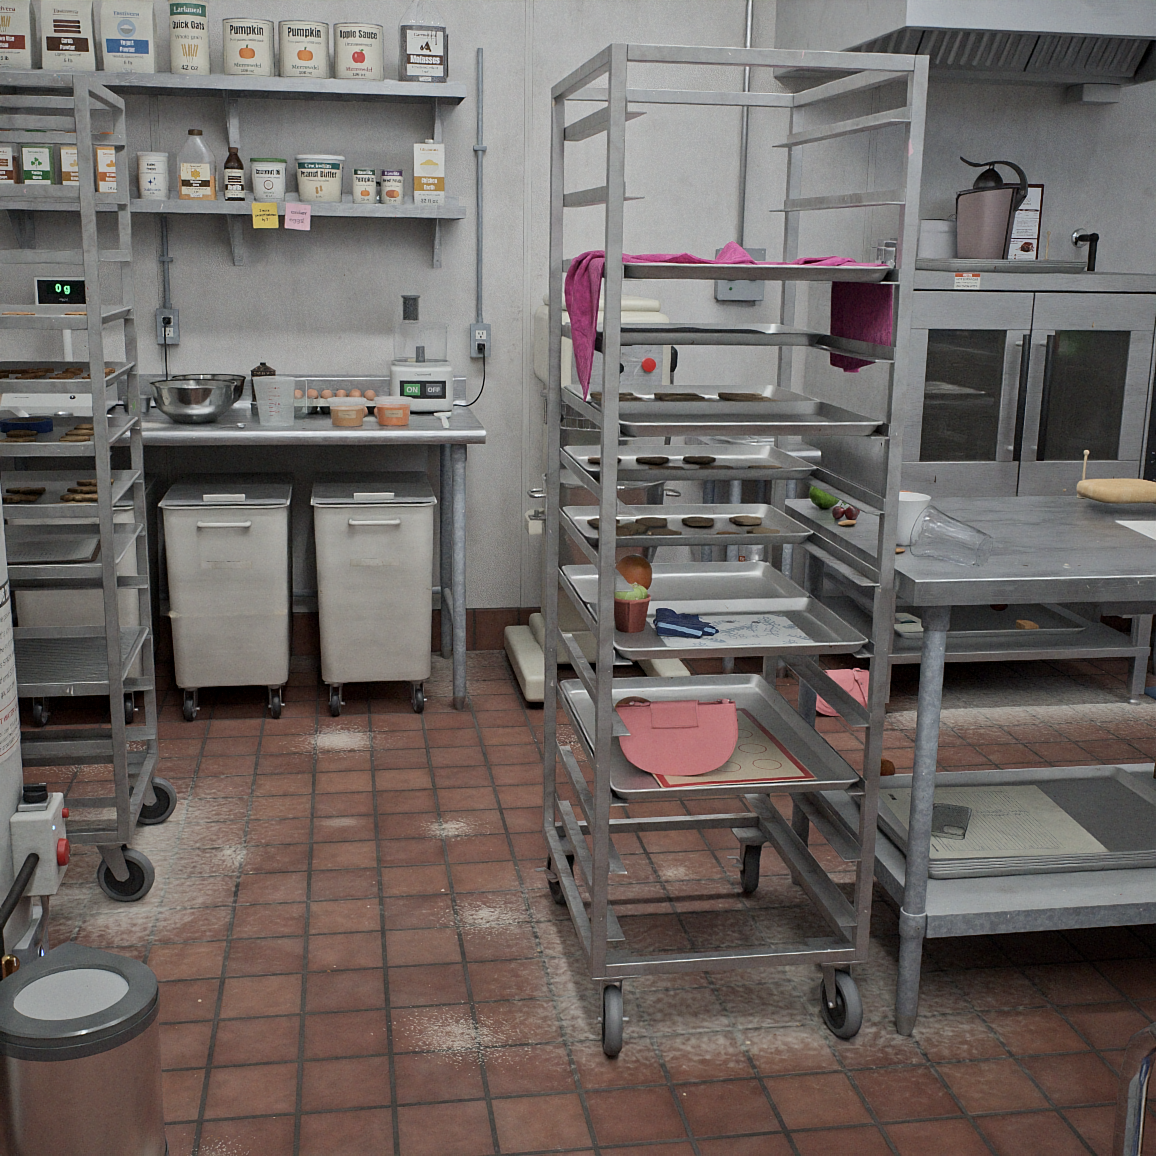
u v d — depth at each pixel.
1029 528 2.892
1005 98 5.057
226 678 4.347
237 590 4.285
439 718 4.449
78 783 3.869
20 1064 2.081
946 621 2.503
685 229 4.982
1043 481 4.374
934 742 2.556
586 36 4.783
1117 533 2.856
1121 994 2.859
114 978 2.244
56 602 4.208
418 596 4.379
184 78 4.337
